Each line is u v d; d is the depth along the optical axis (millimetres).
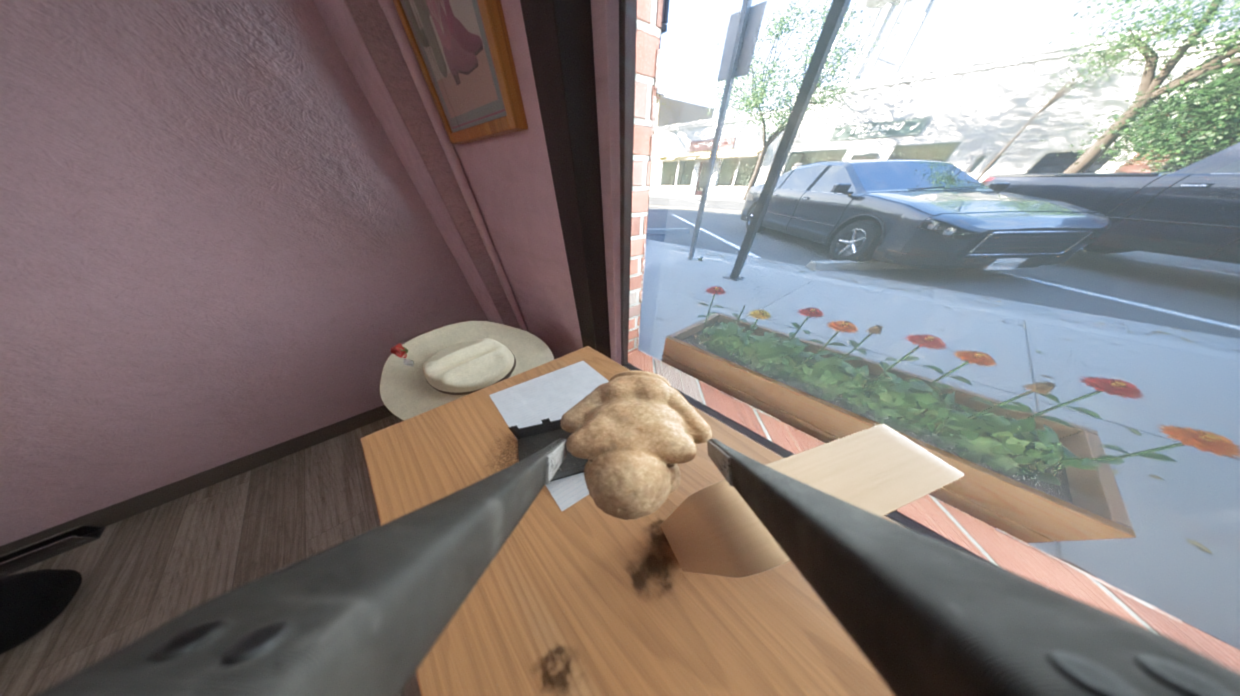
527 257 733
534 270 752
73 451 724
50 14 429
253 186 645
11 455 665
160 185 572
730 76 2299
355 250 830
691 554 209
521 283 885
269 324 812
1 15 411
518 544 300
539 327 1030
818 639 237
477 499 68
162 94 518
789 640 237
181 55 507
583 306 665
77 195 527
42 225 523
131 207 568
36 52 439
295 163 662
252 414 924
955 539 505
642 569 280
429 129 626
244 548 808
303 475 1007
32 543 776
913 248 2647
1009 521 547
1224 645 389
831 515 58
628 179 460
